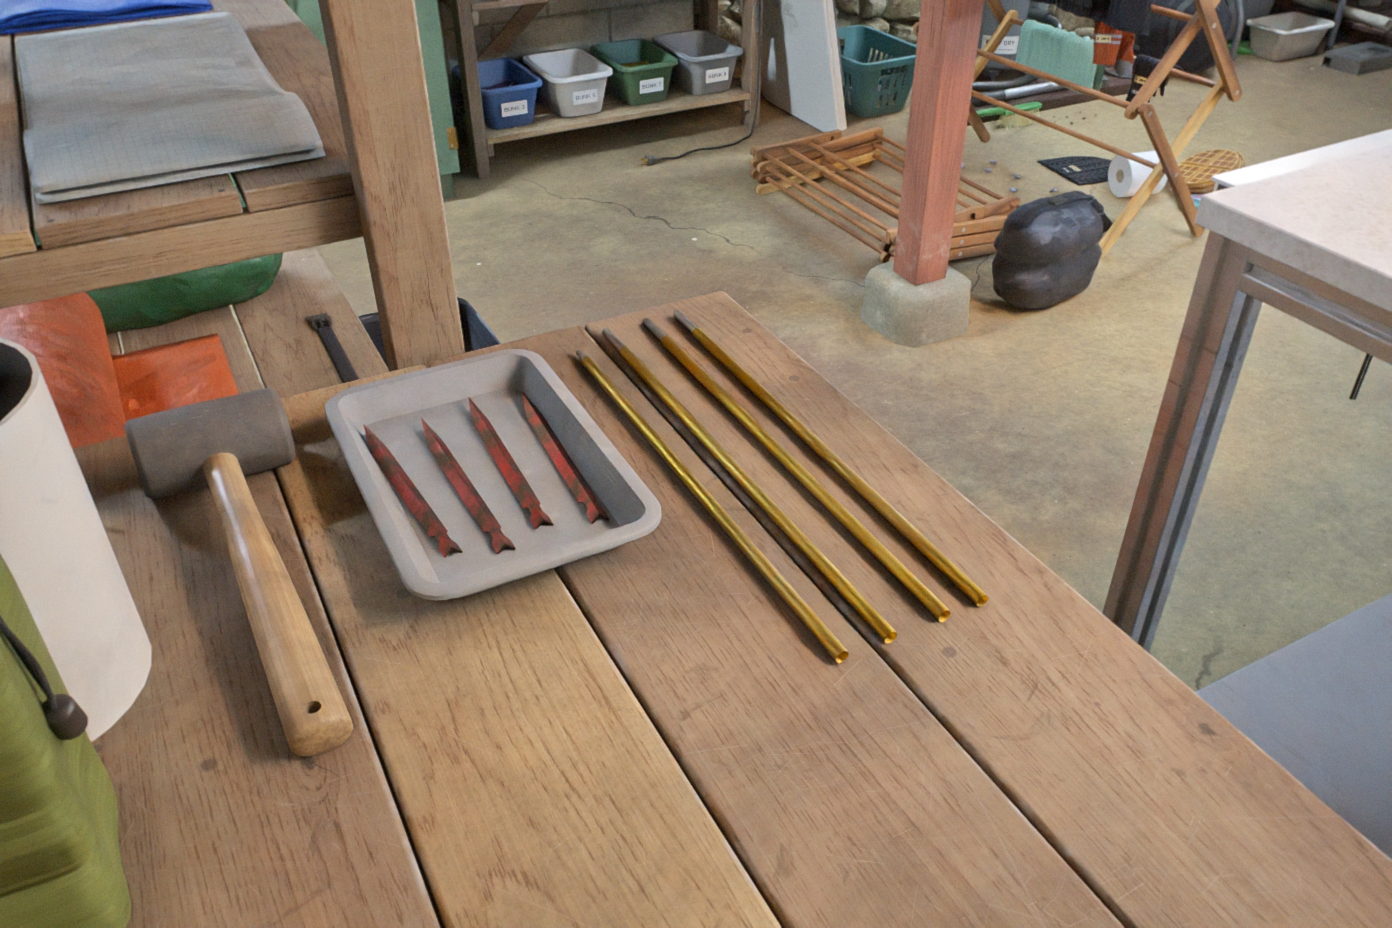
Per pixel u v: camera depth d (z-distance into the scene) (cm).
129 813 57.2
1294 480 216.8
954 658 65.7
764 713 62.4
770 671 65.0
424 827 56.5
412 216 92.9
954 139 239.8
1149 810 57.1
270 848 55.5
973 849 55.3
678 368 92.4
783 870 54.4
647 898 53.2
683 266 293.4
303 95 108.7
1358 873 54.1
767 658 65.8
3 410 58.8
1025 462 222.1
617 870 54.4
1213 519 207.3
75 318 131.4
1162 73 271.2
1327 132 371.5
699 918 52.3
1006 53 404.0
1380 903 52.8
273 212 91.3
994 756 59.9
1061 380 246.8
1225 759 59.7
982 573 71.7
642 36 381.9
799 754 60.1
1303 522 206.4
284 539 74.8
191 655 66.2
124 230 87.1
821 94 363.4
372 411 85.7
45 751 44.9
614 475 76.9
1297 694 141.4
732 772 59.1
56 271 86.1
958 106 235.6
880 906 52.8
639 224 314.9
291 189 91.2
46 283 86.2
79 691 59.4
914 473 80.5
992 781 59.3
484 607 69.4
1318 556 198.7
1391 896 53.1
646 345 95.5
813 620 67.1
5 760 43.4
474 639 67.2
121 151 90.2
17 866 46.4
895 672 65.5
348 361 146.5
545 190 335.1
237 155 91.9
